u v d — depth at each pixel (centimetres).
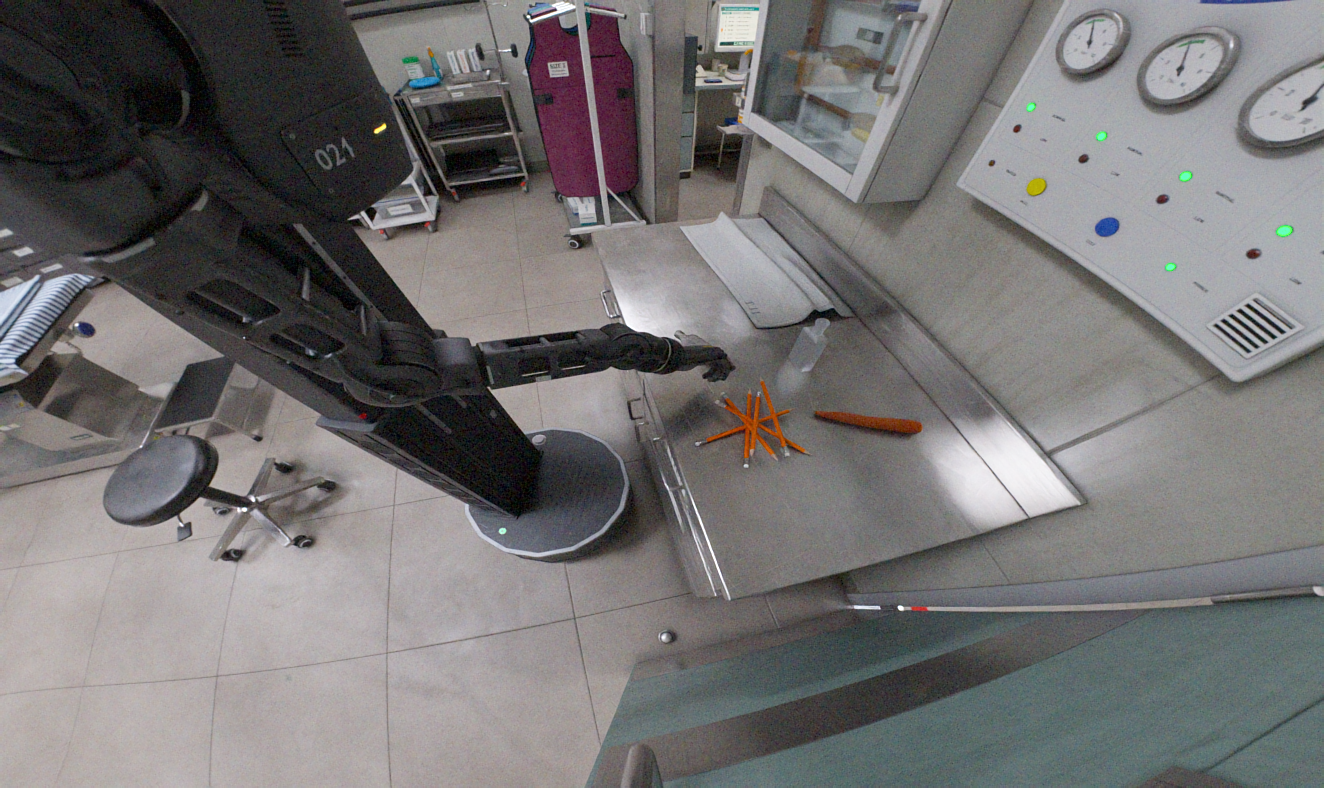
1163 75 23.8
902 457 61.5
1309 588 25.7
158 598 120.0
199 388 151.1
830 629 92.1
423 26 211.5
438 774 94.4
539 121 192.6
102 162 14.4
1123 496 43.0
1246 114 20.3
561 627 118.1
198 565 127.9
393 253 247.4
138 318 218.5
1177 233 28.4
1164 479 38.3
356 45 25.0
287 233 39.7
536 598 123.3
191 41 14.6
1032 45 36.3
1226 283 26.2
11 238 188.5
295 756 94.8
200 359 192.8
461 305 212.1
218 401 147.1
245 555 130.7
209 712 99.9
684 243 99.4
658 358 50.7
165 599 120.0
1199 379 33.4
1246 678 19.8
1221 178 23.9
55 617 112.7
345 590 124.2
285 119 21.8
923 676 43.9
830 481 59.3
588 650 114.1
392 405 39.5
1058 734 23.3
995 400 57.5
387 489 146.7
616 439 158.9
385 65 226.2
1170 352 35.4
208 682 105.1
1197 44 21.0
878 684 45.6
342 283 47.8
